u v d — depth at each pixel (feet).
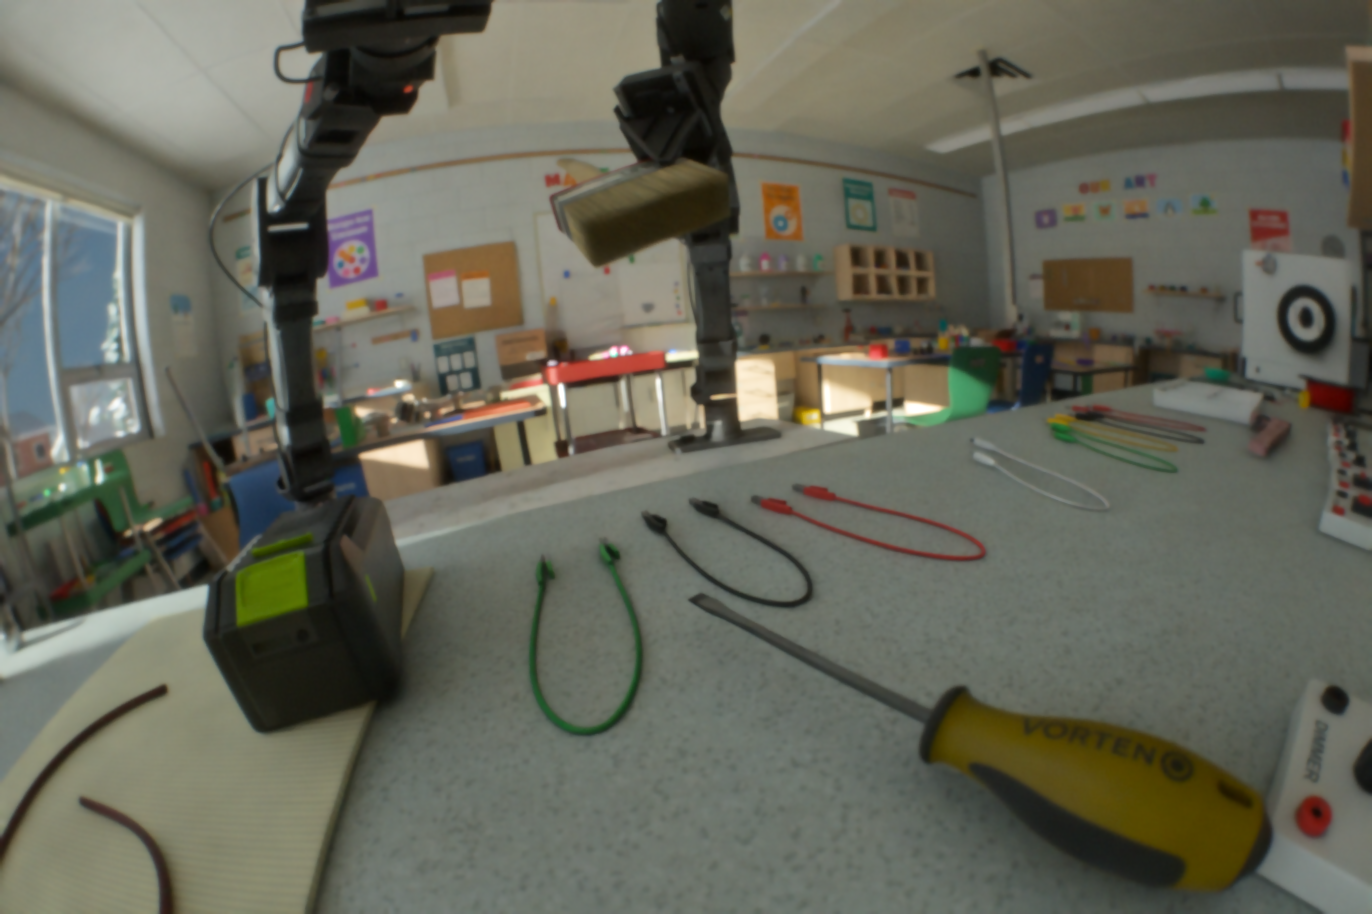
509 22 5.875
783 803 0.415
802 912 0.303
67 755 0.248
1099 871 0.245
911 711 0.432
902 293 15.961
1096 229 13.299
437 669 0.645
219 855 0.256
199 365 7.466
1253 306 2.899
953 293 17.683
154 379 5.719
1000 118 10.886
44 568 2.486
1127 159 11.083
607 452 2.810
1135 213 11.670
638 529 1.126
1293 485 0.879
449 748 0.493
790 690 0.574
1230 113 6.088
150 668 0.529
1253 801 0.182
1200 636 0.492
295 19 3.474
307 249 1.236
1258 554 0.628
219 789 0.339
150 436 5.876
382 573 0.687
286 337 1.327
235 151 6.025
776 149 13.363
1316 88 2.916
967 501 1.094
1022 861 0.301
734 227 1.982
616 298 12.698
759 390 13.167
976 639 0.613
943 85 9.382
